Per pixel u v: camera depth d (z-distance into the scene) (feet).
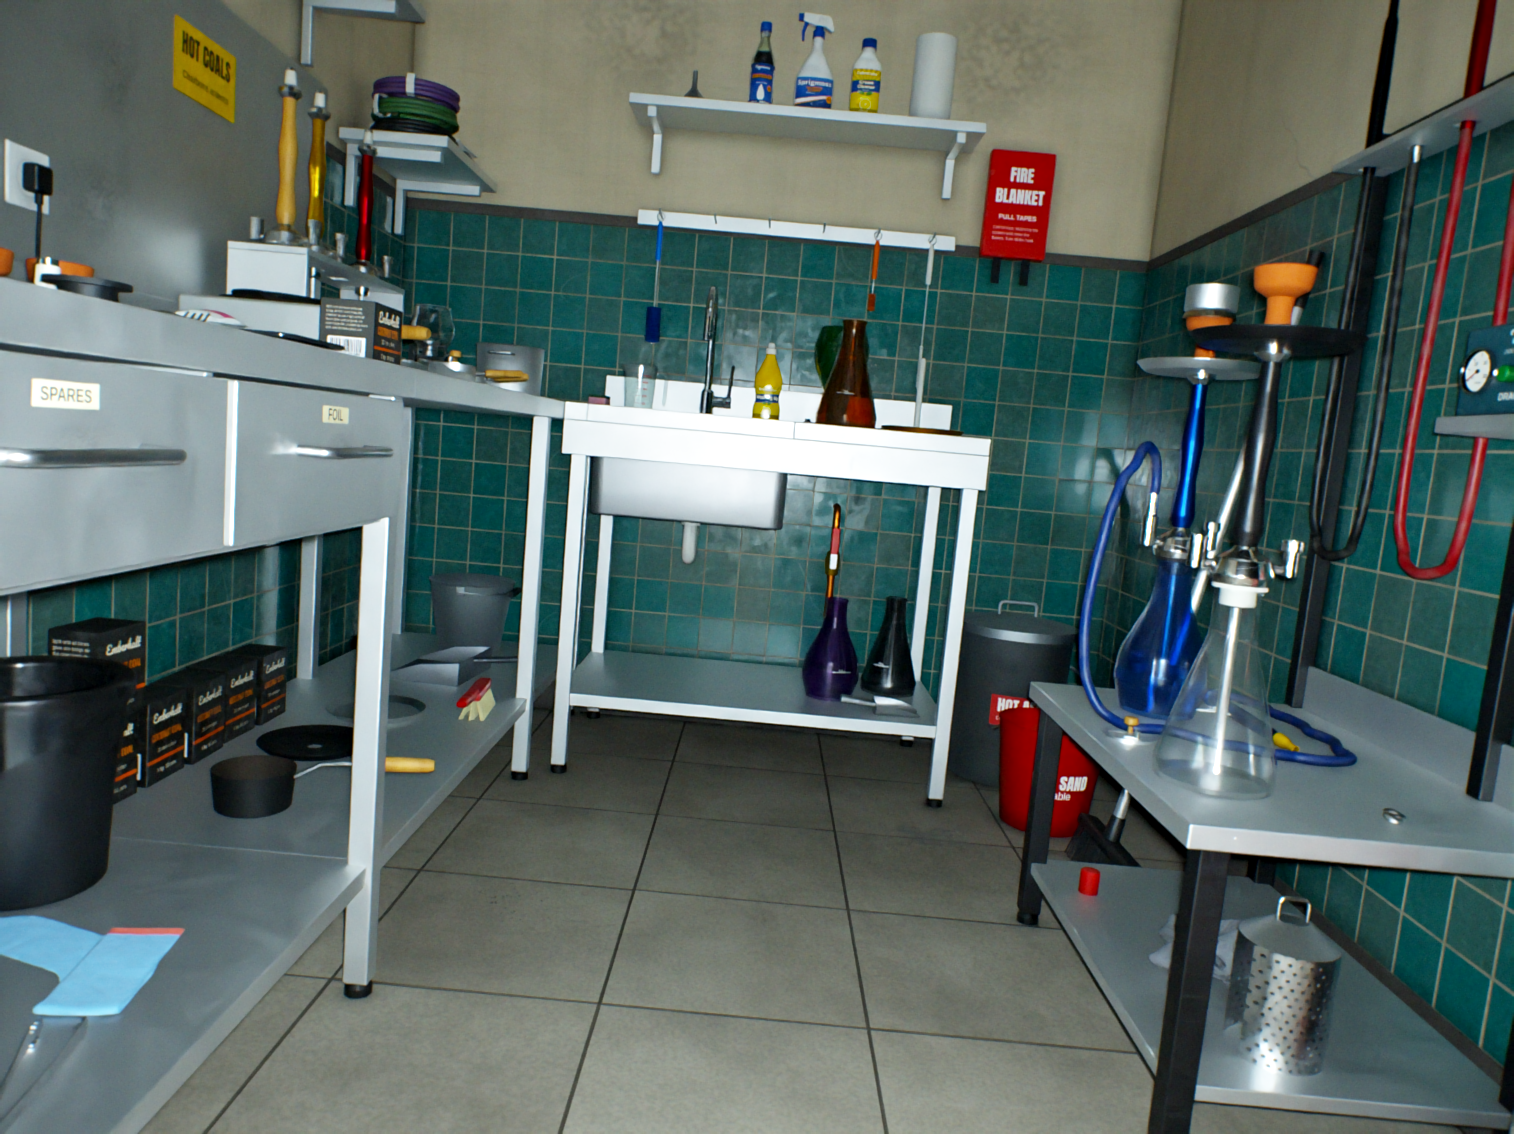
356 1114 4.123
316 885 4.610
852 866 7.040
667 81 9.601
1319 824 4.077
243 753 6.249
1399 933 5.229
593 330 9.869
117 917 4.177
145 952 3.906
